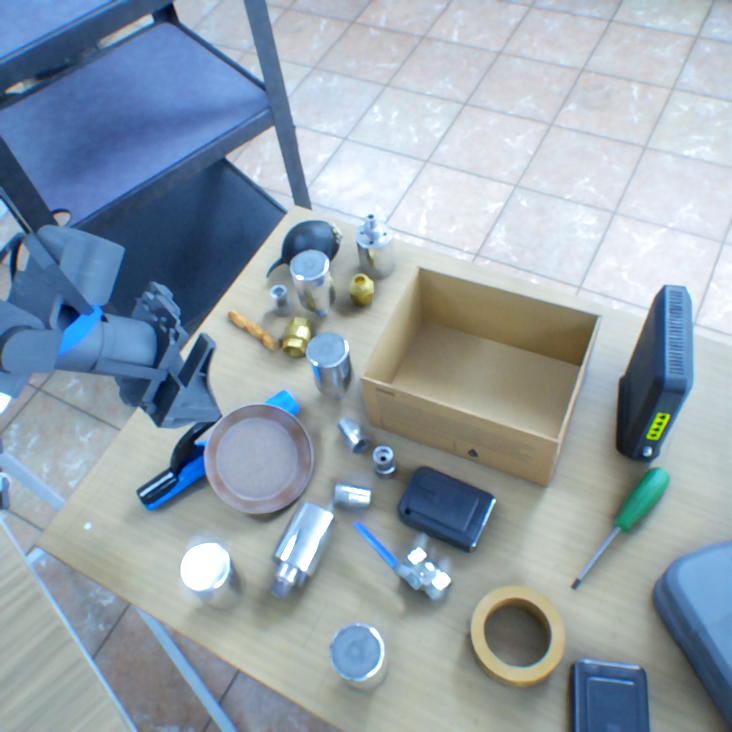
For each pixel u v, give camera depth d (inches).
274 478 38.46
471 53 111.72
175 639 67.49
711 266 84.12
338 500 36.80
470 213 93.13
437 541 36.04
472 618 32.00
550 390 39.84
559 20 113.82
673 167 93.51
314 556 34.59
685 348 31.48
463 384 40.69
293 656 33.79
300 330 42.42
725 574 30.37
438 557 35.59
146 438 41.30
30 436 81.88
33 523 75.81
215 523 37.93
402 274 45.85
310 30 120.18
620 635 32.67
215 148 65.71
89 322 24.15
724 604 29.72
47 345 22.18
